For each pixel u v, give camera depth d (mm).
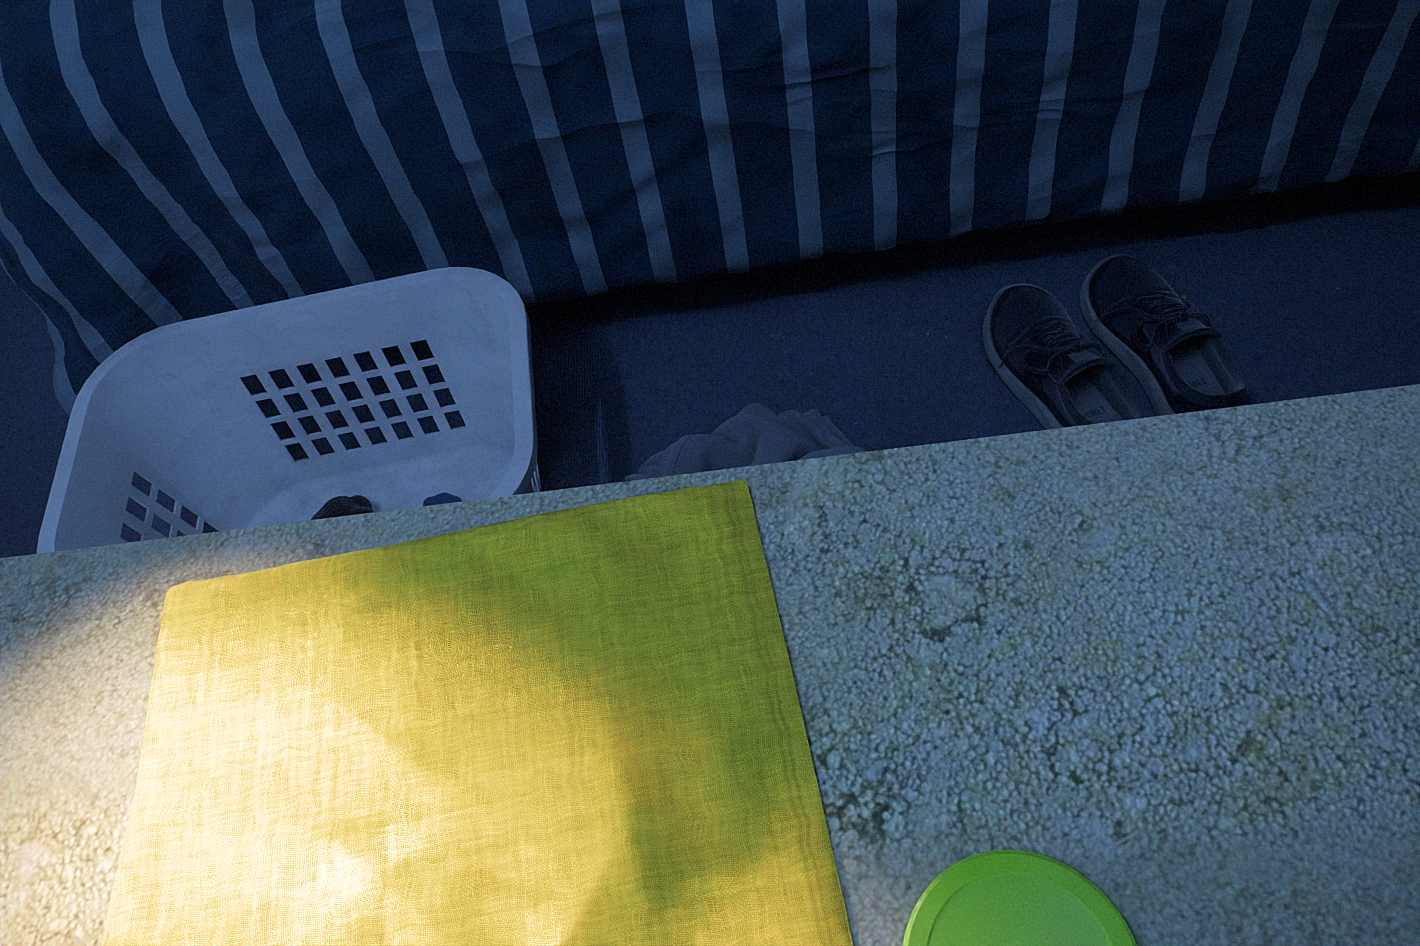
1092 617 338
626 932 299
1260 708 315
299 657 363
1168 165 1205
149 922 317
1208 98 1137
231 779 341
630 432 1334
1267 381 1249
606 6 1019
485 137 1103
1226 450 365
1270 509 350
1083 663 330
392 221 1191
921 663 337
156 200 1152
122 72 1047
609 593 361
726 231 1235
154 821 334
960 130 1152
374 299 1170
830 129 1133
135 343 1169
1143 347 1231
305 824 329
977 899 291
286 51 1039
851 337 1372
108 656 379
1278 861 291
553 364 1415
